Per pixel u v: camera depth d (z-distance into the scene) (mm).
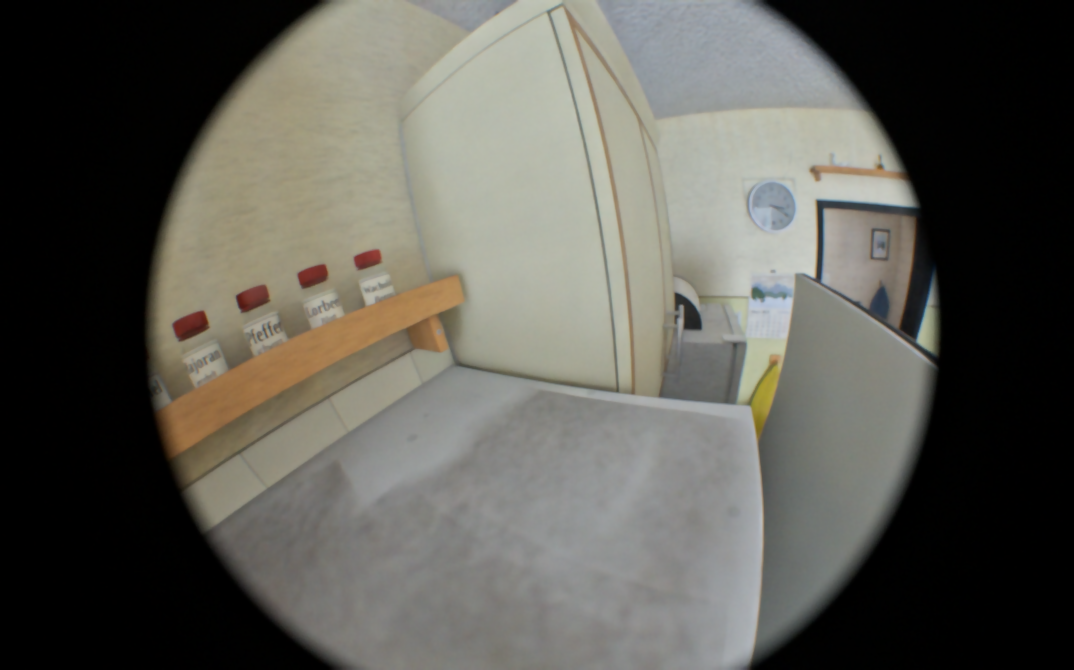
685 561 99
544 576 111
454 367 435
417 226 375
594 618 81
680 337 520
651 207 423
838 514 197
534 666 59
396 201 342
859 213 1304
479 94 225
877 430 168
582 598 94
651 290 383
